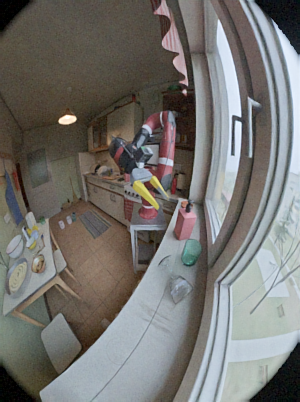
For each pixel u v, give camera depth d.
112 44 0.280
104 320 0.252
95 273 1.015
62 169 2.155
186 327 0.122
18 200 0.548
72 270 0.917
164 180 0.546
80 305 0.588
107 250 1.389
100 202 2.202
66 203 2.439
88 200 2.799
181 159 1.331
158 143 0.594
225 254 0.153
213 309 0.096
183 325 0.130
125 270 1.125
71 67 0.345
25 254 0.270
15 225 0.356
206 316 0.100
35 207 1.376
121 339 0.107
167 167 0.526
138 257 1.061
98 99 1.352
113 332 0.121
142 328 0.140
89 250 1.328
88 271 1.013
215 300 0.111
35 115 0.621
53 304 0.412
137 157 0.308
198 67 0.298
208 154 0.571
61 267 0.587
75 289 0.731
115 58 0.484
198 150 0.613
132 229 0.768
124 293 0.851
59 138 1.778
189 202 0.382
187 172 1.338
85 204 2.684
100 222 1.987
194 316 0.142
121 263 1.215
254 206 0.078
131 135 1.388
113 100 1.541
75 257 1.144
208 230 0.370
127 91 1.276
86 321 0.459
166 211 1.167
